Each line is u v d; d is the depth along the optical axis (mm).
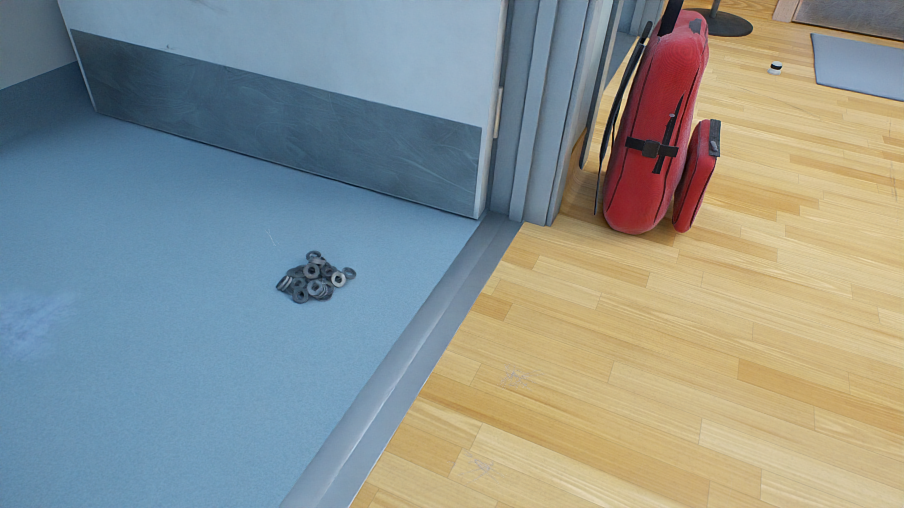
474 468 792
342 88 1153
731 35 2210
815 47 2160
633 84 1087
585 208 1282
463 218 1226
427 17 1007
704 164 1088
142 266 1055
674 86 1001
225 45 1200
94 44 1333
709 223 1266
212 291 1018
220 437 804
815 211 1328
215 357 908
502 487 773
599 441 835
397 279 1070
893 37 2292
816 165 1492
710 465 817
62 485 739
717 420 875
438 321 994
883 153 1564
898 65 2076
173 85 1314
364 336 960
